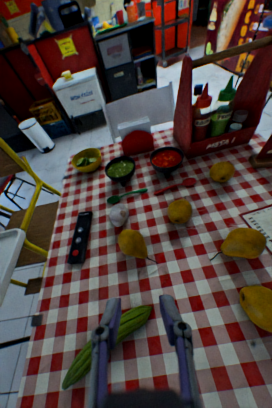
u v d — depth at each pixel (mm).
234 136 467
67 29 1740
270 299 220
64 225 453
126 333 254
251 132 465
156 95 788
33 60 1683
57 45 1842
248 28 2071
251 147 484
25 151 2429
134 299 304
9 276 368
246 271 293
